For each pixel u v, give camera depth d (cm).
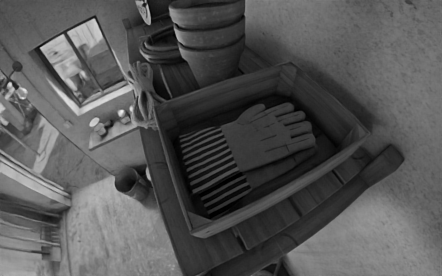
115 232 170.6
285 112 33.7
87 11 72.2
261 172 28.2
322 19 28.1
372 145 29.2
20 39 58.7
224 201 25.8
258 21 46.7
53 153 246.8
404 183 23.6
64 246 152.8
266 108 38.3
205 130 32.1
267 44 48.5
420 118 18.2
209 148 29.6
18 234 115.0
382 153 23.6
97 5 72.9
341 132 28.2
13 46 58.1
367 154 29.8
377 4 17.4
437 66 13.3
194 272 21.5
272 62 50.5
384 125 25.2
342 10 23.3
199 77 38.6
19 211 130.4
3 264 78.5
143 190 186.3
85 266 144.7
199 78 39.1
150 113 33.3
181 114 33.2
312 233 25.0
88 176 216.1
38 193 142.7
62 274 135.1
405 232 24.4
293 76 34.9
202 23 26.2
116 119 135.5
